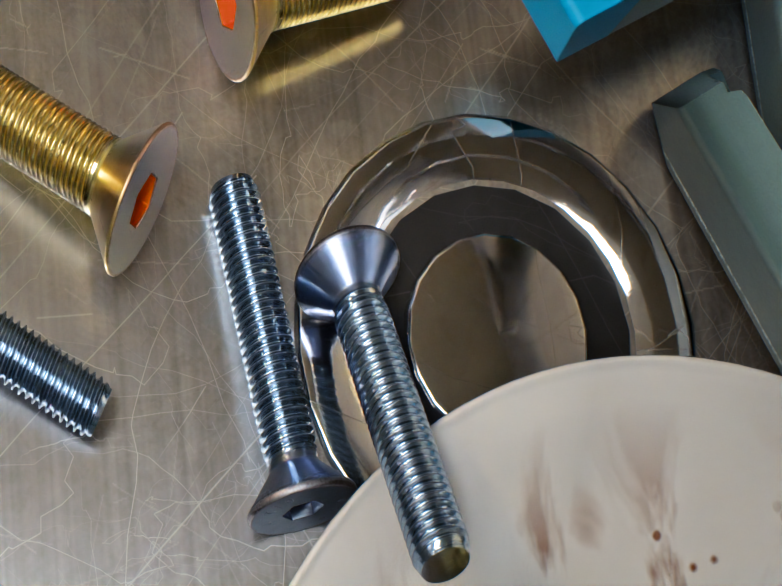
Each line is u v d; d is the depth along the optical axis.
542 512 0.345
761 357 0.366
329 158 0.379
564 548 0.345
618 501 0.346
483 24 0.388
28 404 0.363
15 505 0.357
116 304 0.369
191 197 0.376
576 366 0.344
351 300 0.347
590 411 0.345
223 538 0.355
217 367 0.365
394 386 0.333
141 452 0.360
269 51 0.386
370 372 0.337
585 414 0.345
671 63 0.385
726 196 0.352
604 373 0.345
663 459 0.346
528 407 0.344
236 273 0.360
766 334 0.346
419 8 0.389
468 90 0.383
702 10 0.389
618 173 0.378
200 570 0.353
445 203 0.375
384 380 0.334
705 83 0.372
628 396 0.345
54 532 0.355
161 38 0.387
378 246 0.350
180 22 0.388
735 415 0.344
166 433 0.361
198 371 0.365
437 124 0.379
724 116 0.362
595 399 0.345
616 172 0.378
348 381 0.363
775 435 0.344
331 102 0.382
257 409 0.351
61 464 0.359
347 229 0.349
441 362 0.362
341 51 0.386
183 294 0.370
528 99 0.383
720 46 0.386
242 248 0.360
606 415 0.345
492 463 0.343
